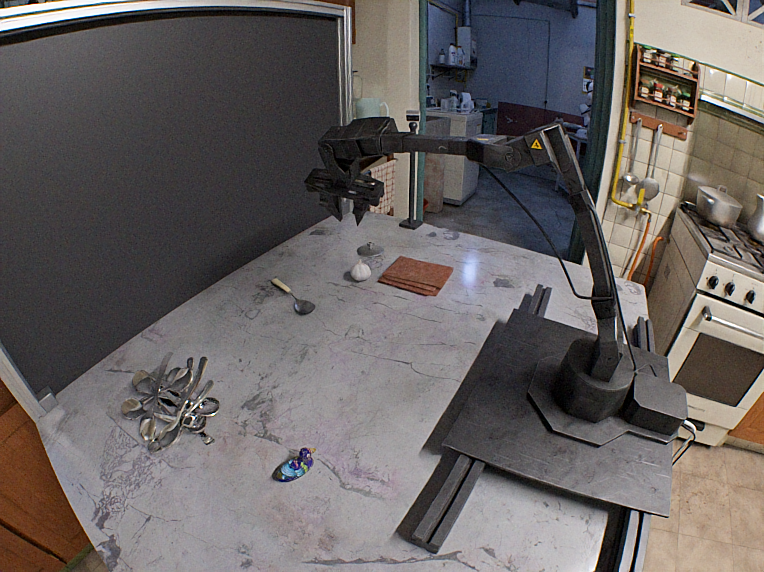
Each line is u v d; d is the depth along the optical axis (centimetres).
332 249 108.6
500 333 75.7
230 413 57.7
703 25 77.9
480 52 406.7
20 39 29.3
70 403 53.9
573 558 34.3
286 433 55.0
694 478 97.8
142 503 40.2
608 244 153.9
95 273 60.9
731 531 71.9
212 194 84.3
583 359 50.0
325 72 103.2
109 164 56.8
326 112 110.7
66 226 51.9
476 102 415.1
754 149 88.6
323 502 44.9
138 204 66.5
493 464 45.0
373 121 53.4
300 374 66.5
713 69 84.8
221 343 73.2
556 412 50.5
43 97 38.2
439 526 38.1
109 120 53.0
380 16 152.4
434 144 46.5
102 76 47.3
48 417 49.5
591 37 319.3
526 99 411.6
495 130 457.0
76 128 47.1
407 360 69.7
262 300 86.7
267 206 102.7
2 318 41.8
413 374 66.5
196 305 84.8
